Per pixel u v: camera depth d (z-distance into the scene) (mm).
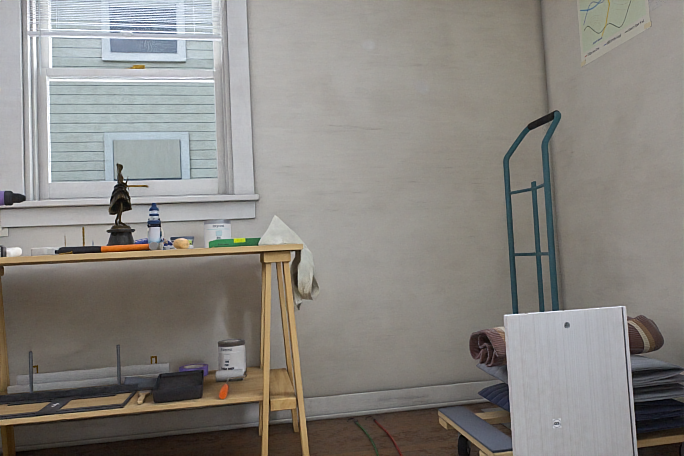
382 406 2439
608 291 2302
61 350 2234
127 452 2086
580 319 1324
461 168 2596
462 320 2548
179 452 2057
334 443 2070
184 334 2323
